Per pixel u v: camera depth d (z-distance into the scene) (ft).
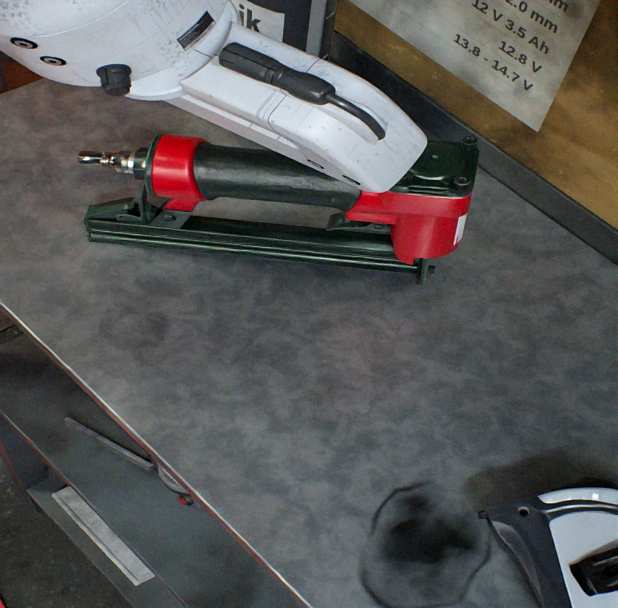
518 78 2.393
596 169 2.398
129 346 2.336
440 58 2.547
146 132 2.687
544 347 2.402
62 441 3.584
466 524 2.152
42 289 2.405
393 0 2.540
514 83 2.412
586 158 2.398
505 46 2.359
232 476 2.179
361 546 2.114
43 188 2.566
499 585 2.089
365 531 2.132
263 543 2.105
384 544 2.120
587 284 2.508
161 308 2.396
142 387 2.281
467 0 2.356
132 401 2.261
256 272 2.468
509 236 2.574
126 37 1.257
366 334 2.391
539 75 2.338
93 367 2.301
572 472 2.234
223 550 3.409
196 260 2.476
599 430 2.293
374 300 2.445
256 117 1.413
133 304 2.397
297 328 2.389
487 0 2.311
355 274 2.482
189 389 2.285
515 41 2.326
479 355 2.379
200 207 2.565
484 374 2.352
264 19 2.320
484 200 2.632
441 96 2.639
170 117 2.720
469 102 2.574
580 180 2.460
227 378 2.306
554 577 1.978
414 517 2.153
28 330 2.345
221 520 2.131
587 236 2.560
